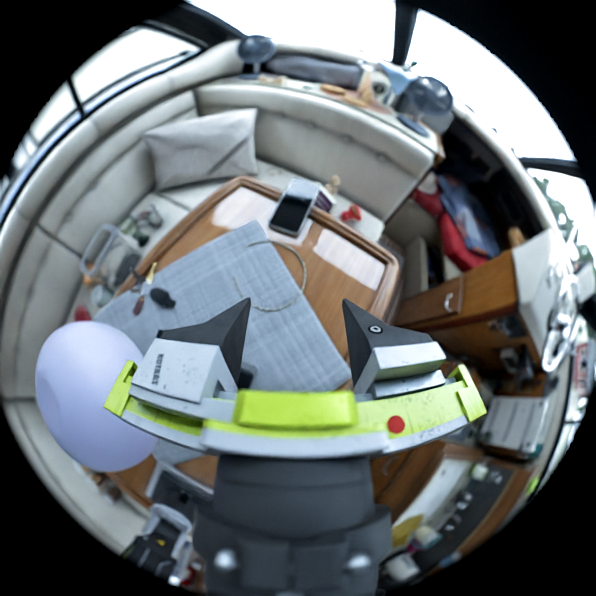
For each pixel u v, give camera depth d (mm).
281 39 295
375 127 441
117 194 541
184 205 706
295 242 407
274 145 715
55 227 291
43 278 299
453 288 821
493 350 611
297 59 409
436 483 371
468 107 315
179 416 57
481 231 954
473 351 765
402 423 55
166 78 290
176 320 333
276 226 402
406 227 1365
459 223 960
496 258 549
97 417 71
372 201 749
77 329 97
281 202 408
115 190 517
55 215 267
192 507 177
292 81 499
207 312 345
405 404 62
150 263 348
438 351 70
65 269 421
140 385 55
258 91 462
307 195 411
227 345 88
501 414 459
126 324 312
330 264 402
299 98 452
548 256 218
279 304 365
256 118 603
